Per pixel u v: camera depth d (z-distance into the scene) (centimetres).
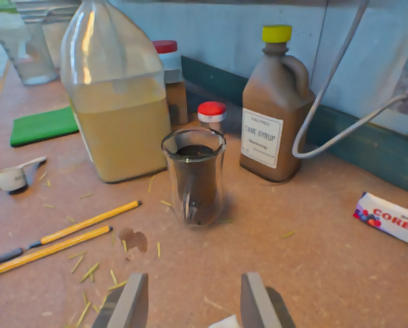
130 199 39.0
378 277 26.8
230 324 20.3
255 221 34.0
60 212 37.5
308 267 28.2
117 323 7.8
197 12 71.5
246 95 36.7
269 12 49.8
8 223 36.2
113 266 29.6
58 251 31.7
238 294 26.1
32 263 30.5
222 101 70.6
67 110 66.9
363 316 23.8
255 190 39.2
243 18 56.6
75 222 35.7
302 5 43.3
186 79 88.4
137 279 10.0
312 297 25.5
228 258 29.6
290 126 34.4
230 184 40.7
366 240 30.7
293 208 35.6
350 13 37.2
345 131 25.4
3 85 95.9
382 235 31.1
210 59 73.7
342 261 28.5
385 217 30.2
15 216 37.3
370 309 24.2
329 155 46.0
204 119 51.9
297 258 29.1
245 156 42.4
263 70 34.2
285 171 39.1
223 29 64.0
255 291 9.4
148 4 98.8
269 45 33.1
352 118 41.3
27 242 33.2
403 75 30.0
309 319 23.8
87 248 31.9
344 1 37.4
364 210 32.0
